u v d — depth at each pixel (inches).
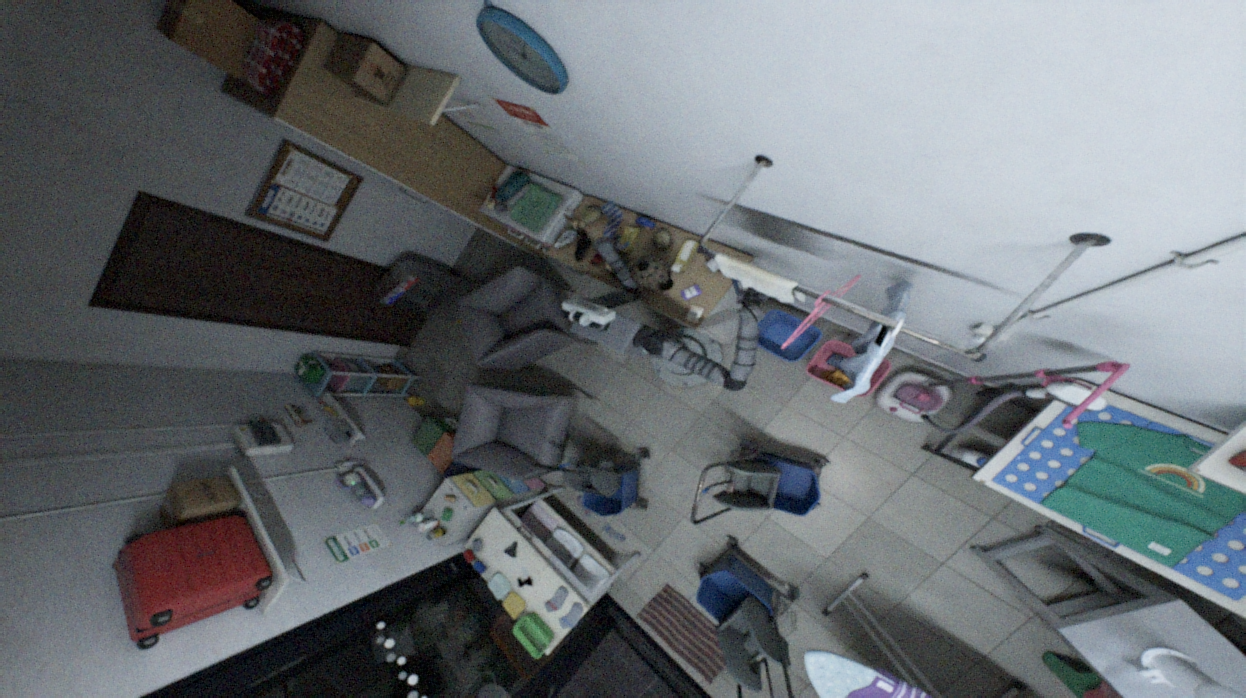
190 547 62.93
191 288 102.69
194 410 100.07
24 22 65.23
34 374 87.59
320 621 70.13
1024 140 22.38
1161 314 30.98
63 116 73.36
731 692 91.74
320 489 96.08
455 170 95.23
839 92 25.70
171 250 95.39
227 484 76.85
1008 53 18.46
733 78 29.43
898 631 79.68
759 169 38.47
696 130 39.37
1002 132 22.58
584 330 64.25
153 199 87.64
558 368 128.32
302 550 79.74
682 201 62.63
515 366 116.87
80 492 70.07
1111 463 47.87
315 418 119.99
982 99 21.27
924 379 78.63
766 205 48.23
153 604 54.35
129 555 58.92
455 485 99.60
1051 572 71.18
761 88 28.96
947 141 25.15
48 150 74.55
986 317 47.66
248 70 68.16
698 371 57.58
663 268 67.32
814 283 69.78
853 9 20.08
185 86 81.08
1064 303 35.29
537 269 138.88
